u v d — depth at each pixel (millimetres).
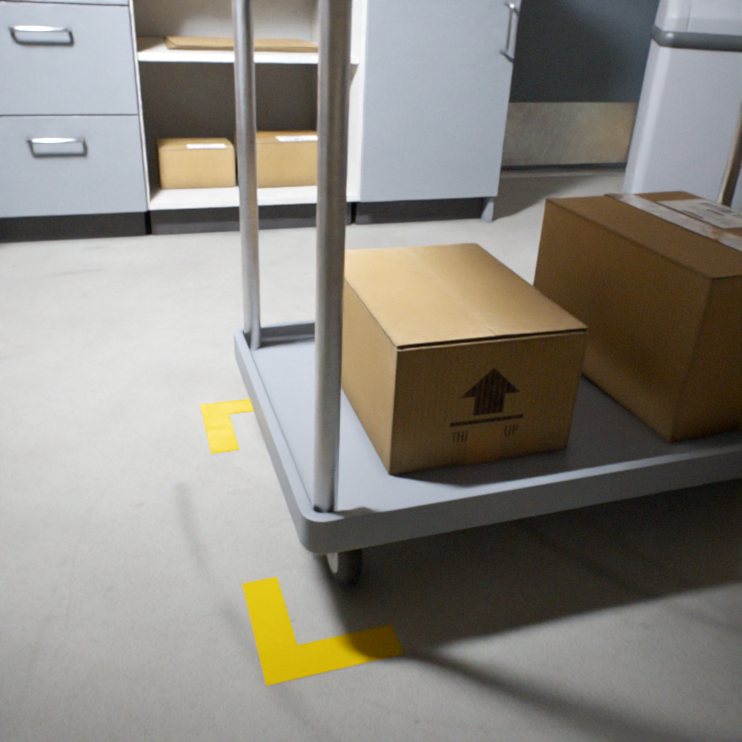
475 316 927
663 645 887
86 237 2119
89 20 1832
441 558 1004
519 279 1053
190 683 810
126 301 1736
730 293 928
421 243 2221
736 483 1190
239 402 1347
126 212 2123
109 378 1406
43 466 1150
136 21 2381
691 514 1114
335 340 726
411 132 2212
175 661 835
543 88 3005
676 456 942
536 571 990
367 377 967
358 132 2183
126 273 1896
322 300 707
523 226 2427
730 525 1094
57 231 2088
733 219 1149
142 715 773
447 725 778
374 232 2298
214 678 817
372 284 1011
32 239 2076
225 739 753
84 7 1817
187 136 2582
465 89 2206
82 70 1875
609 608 936
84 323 1618
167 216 2163
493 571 986
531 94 3001
